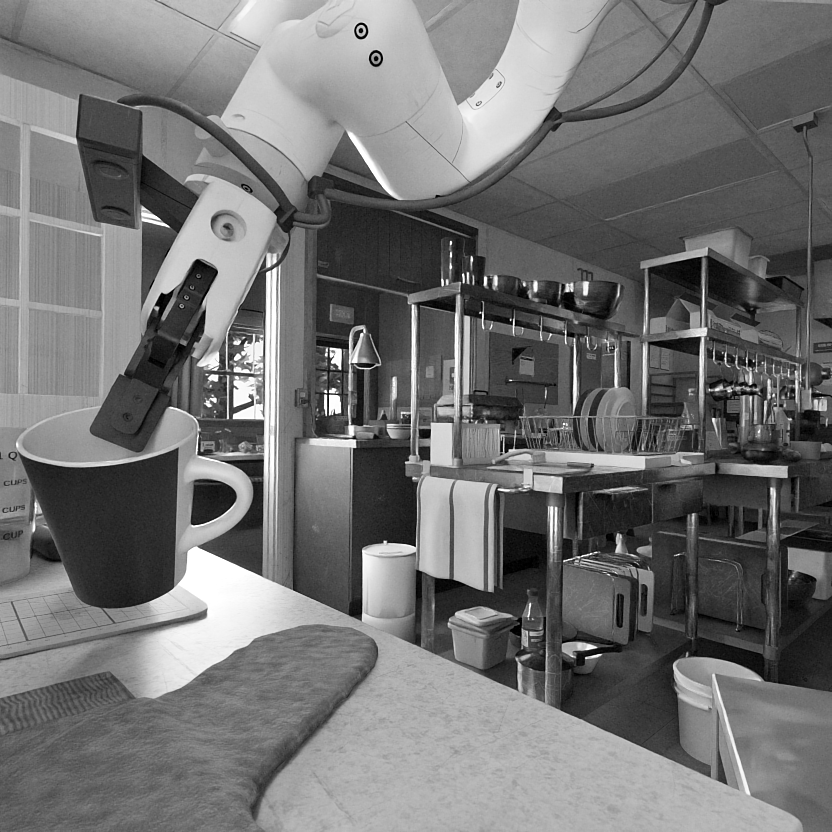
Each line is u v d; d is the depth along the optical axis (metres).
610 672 1.715
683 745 1.741
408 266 3.778
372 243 3.570
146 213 2.707
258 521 5.671
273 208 0.379
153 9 2.151
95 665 0.328
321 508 3.025
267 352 3.218
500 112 0.401
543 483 1.399
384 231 3.635
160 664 0.330
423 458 3.148
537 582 3.586
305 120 0.372
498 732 0.262
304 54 0.341
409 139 0.366
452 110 0.377
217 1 2.106
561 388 5.116
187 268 0.325
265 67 0.371
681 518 6.198
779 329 5.881
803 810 0.332
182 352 0.347
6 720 0.253
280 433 3.186
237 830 0.177
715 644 2.595
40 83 2.413
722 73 2.494
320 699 0.276
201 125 0.335
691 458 1.919
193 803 0.190
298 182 0.377
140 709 0.251
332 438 2.978
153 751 0.219
